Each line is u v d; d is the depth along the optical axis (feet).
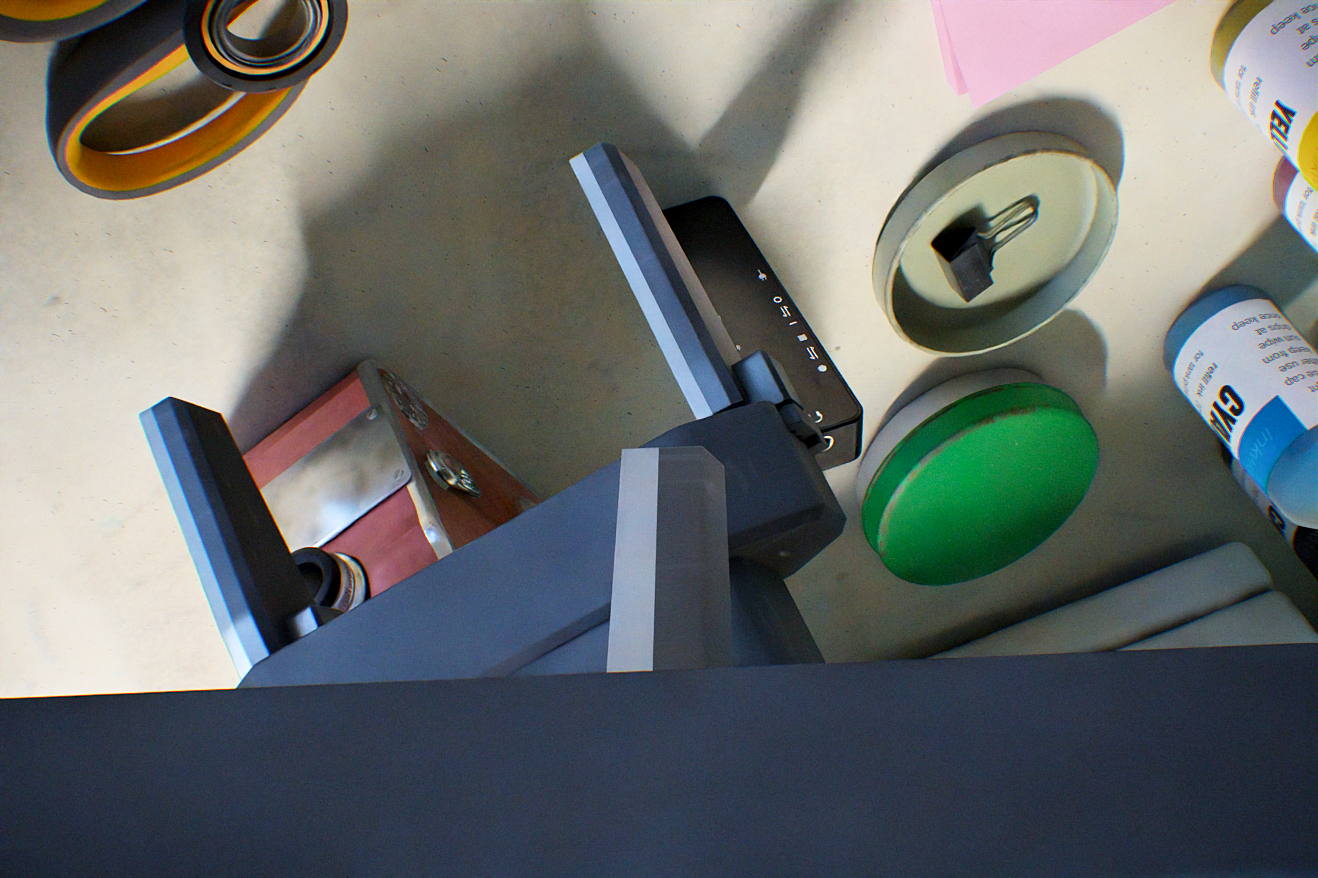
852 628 2.354
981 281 1.985
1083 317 2.137
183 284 1.674
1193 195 2.073
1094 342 2.171
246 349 1.744
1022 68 1.817
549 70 1.669
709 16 1.693
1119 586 2.452
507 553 1.260
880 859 0.396
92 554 1.834
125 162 1.548
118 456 1.770
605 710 0.441
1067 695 0.438
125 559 1.854
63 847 0.412
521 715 0.442
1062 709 0.434
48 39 1.439
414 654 1.266
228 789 0.425
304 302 1.734
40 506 1.774
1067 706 0.434
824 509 1.273
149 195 1.550
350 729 0.440
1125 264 2.105
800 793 0.414
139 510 1.820
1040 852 0.396
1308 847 0.393
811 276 1.943
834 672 0.449
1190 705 0.432
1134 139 1.985
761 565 1.310
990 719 0.432
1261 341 2.125
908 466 2.075
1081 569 2.451
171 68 1.484
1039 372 2.170
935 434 2.069
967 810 0.407
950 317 2.050
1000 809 0.407
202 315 1.702
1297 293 2.248
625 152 1.756
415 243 1.736
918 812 0.408
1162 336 2.208
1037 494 2.173
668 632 0.540
